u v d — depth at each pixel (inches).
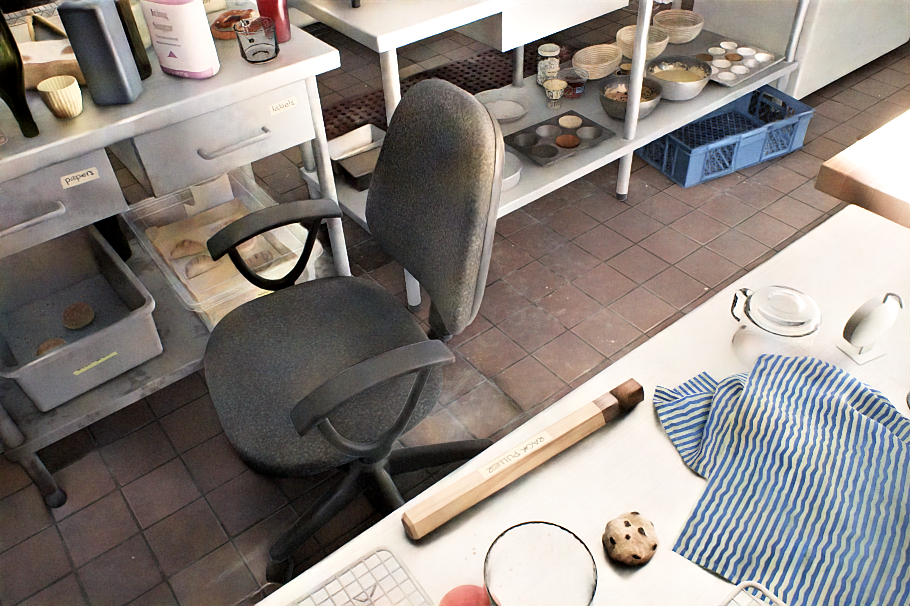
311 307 61.12
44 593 64.66
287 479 72.51
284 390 54.06
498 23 77.12
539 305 90.12
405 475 72.23
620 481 29.05
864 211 41.80
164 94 57.69
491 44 79.57
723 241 97.94
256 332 58.94
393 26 66.16
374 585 25.67
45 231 55.73
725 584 25.69
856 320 31.96
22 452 65.39
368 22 67.18
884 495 26.79
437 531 27.77
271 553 62.73
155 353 72.38
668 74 109.75
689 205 104.68
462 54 147.73
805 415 29.94
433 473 72.34
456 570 26.55
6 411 63.45
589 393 32.55
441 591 25.98
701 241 98.15
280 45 64.06
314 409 45.07
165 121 56.62
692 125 121.80
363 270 96.95
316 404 45.26
